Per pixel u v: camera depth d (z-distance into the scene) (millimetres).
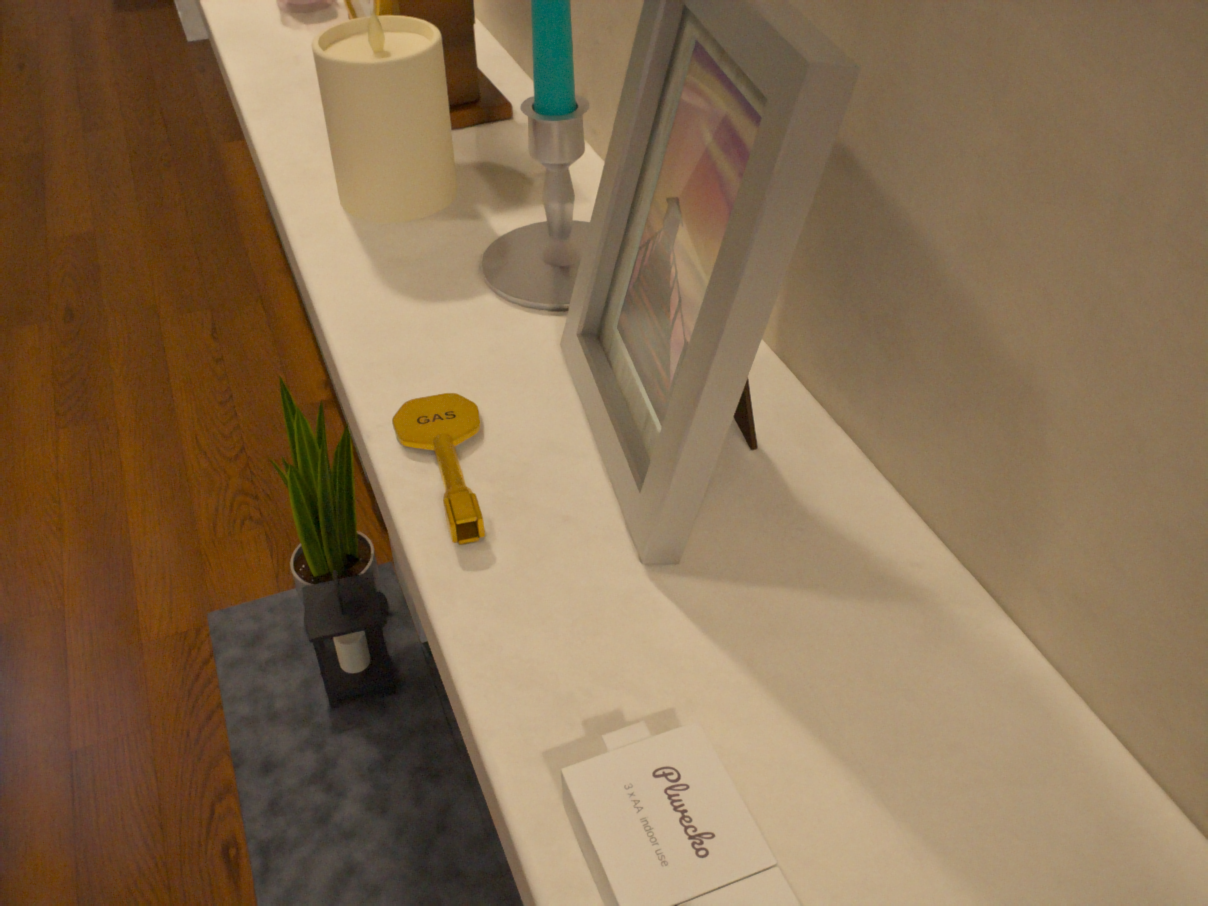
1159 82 318
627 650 437
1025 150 376
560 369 577
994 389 424
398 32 683
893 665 430
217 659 2008
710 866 345
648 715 414
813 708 415
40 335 2797
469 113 789
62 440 2486
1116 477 374
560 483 511
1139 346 350
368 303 626
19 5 4604
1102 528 387
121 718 1920
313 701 1936
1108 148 341
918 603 454
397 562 2071
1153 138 325
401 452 529
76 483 2377
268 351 2733
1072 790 388
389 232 685
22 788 1819
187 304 2895
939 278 439
